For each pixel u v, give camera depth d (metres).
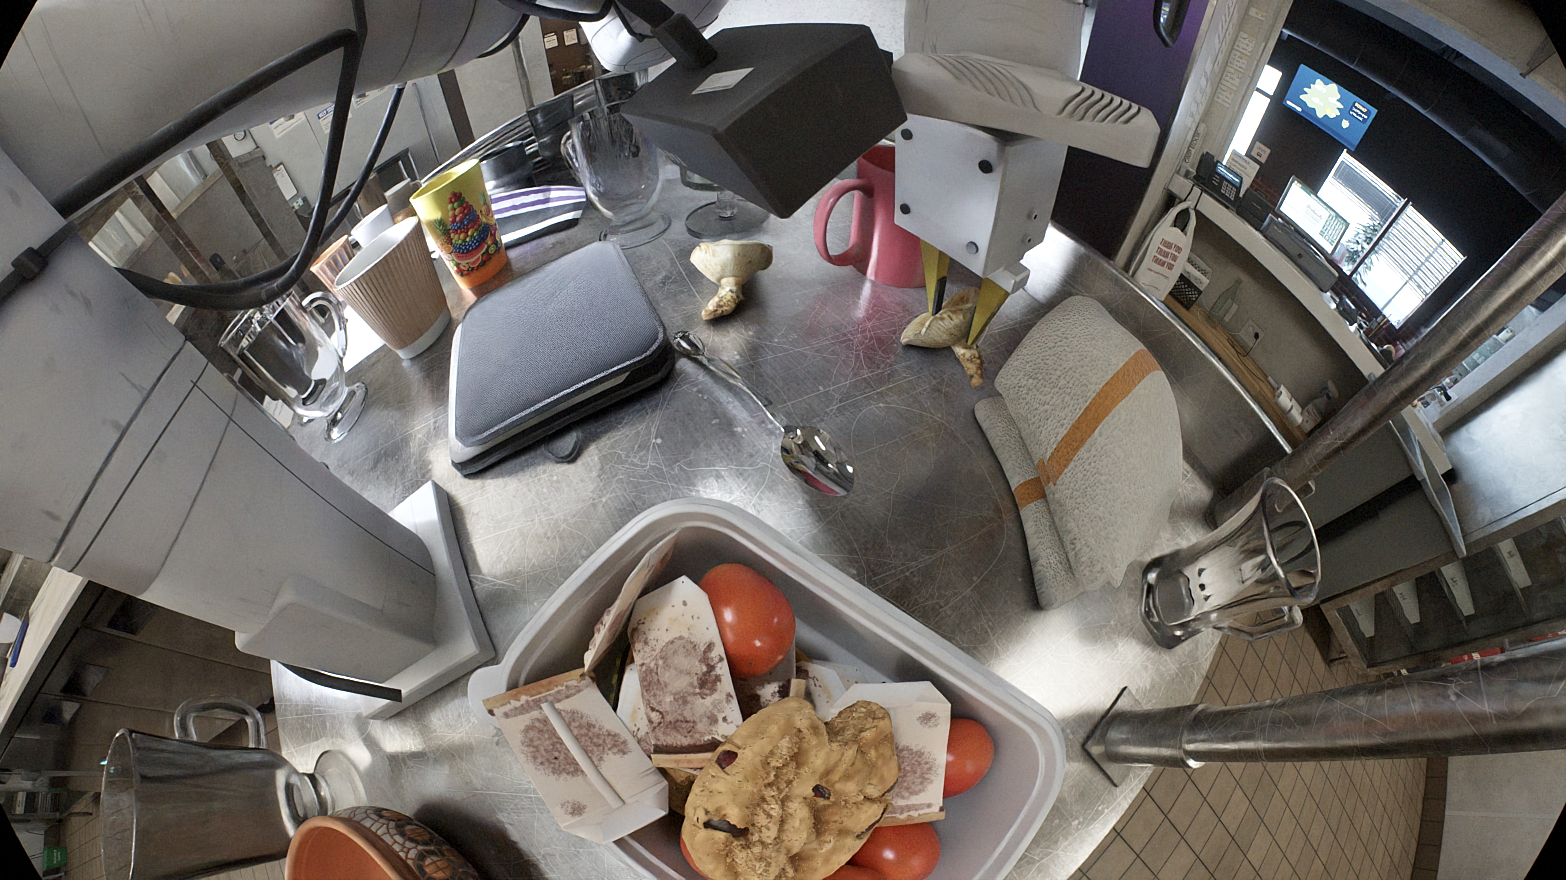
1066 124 0.075
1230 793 0.428
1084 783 0.118
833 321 0.289
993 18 0.073
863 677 0.164
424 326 0.274
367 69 0.058
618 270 0.287
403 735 0.121
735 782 0.068
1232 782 0.450
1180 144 0.730
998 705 0.105
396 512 0.183
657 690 0.107
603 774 0.091
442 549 0.173
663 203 0.405
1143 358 0.142
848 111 0.072
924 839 0.087
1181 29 0.260
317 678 0.080
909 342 0.264
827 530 0.207
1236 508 0.170
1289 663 0.611
